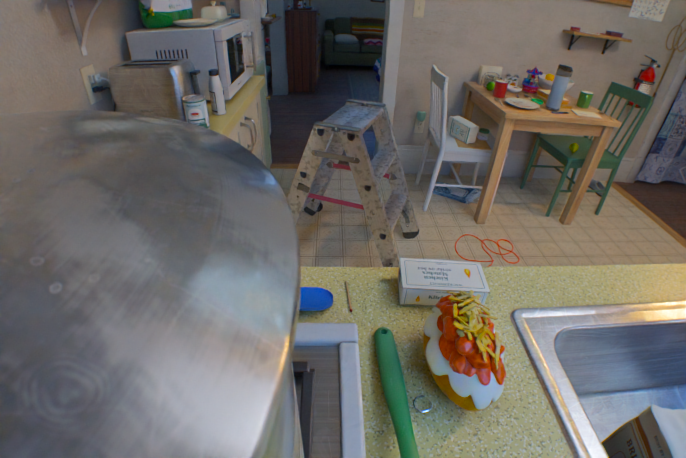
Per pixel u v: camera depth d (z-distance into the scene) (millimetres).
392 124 2551
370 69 6161
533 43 2224
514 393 370
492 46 2241
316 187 1981
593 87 2396
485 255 1986
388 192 2538
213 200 84
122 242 63
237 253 72
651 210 2478
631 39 2187
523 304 481
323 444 243
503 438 329
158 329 52
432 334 372
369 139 3360
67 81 911
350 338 314
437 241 2083
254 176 105
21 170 72
